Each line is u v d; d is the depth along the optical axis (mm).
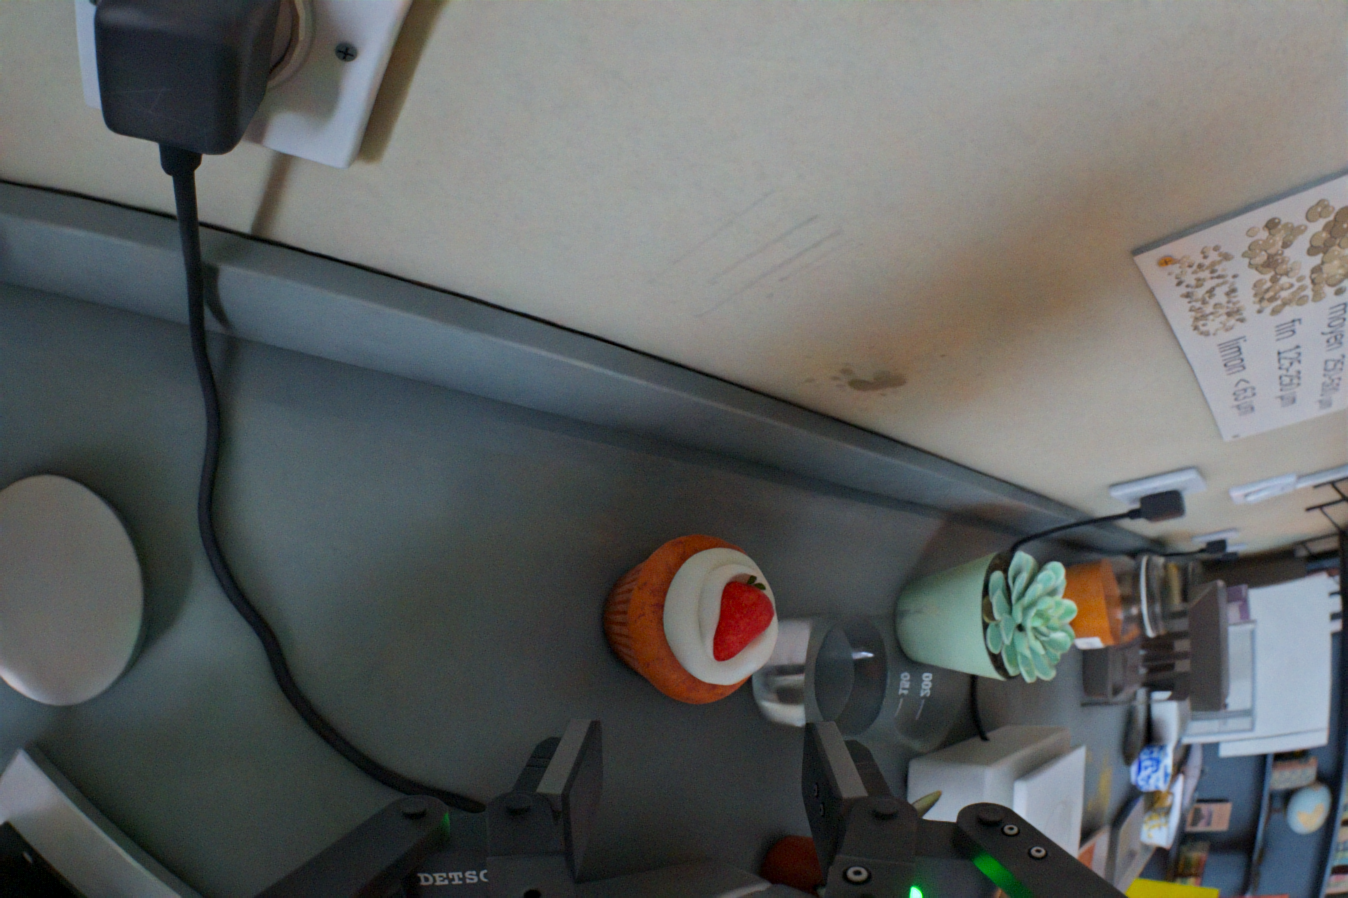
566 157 146
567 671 263
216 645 179
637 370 250
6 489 126
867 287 201
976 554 508
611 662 277
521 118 132
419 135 135
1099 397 279
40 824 101
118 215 136
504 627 251
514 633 253
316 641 203
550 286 208
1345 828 844
